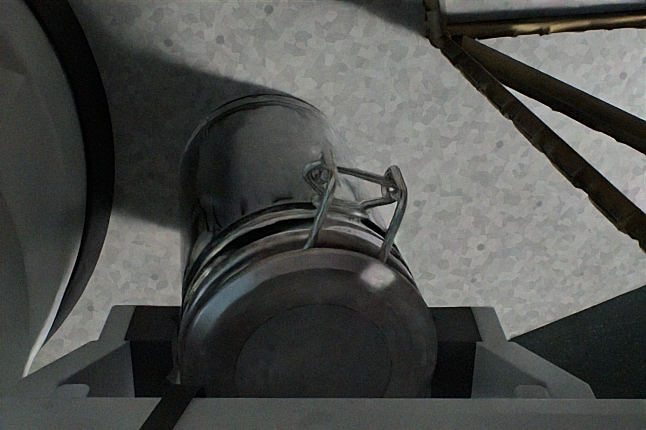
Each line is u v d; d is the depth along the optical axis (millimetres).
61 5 215
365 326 162
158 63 228
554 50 243
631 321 1396
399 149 250
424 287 272
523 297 280
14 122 177
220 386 162
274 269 155
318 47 233
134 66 228
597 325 1389
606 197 136
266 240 162
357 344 163
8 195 166
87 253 239
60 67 213
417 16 233
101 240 246
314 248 157
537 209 266
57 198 197
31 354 189
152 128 236
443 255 268
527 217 267
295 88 237
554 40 242
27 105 187
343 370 165
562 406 140
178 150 240
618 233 274
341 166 166
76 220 216
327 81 237
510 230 268
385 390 168
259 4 225
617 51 246
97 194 232
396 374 167
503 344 173
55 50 216
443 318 183
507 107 174
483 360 173
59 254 202
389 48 236
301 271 155
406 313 162
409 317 163
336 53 234
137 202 245
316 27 230
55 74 208
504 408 139
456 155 253
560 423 135
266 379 163
